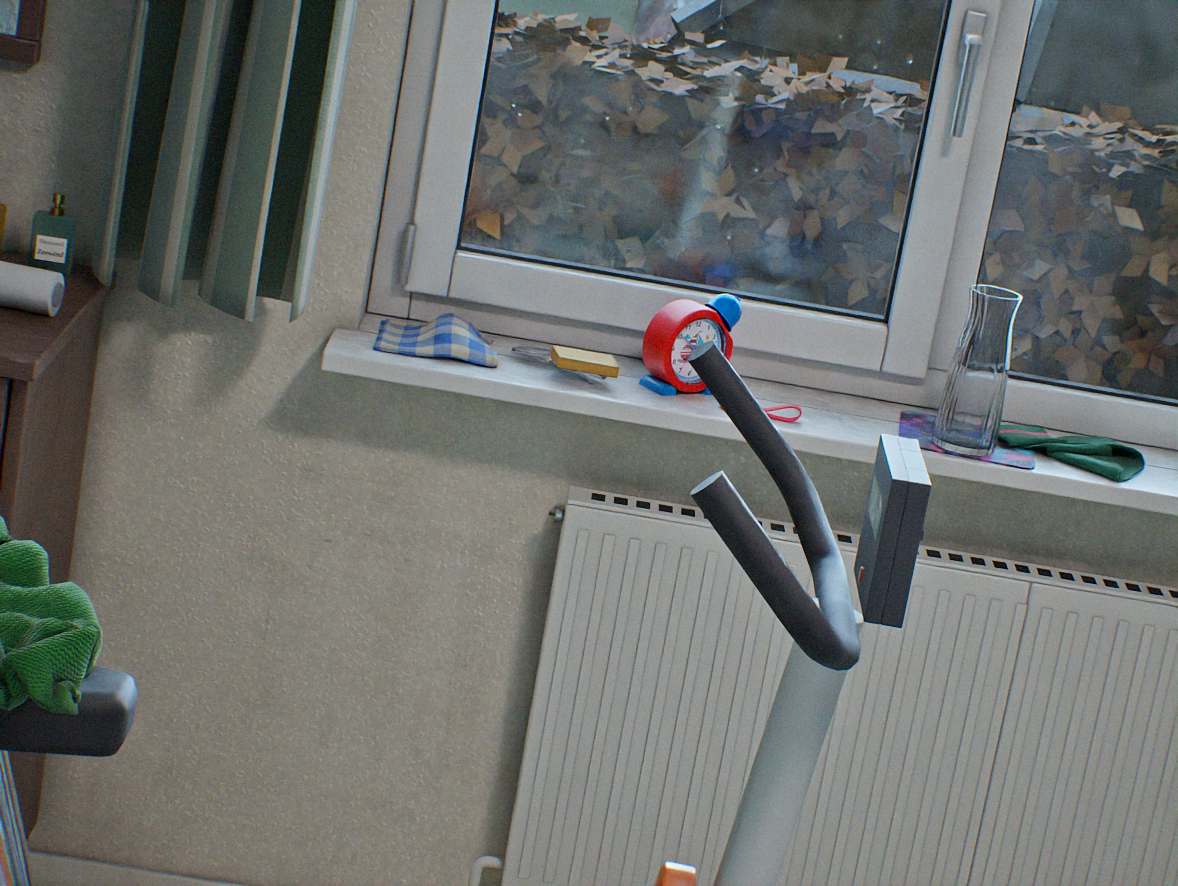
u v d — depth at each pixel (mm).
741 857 2337
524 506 3842
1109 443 3806
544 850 3852
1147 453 3887
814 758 2323
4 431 3379
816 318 3859
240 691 3906
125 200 3700
